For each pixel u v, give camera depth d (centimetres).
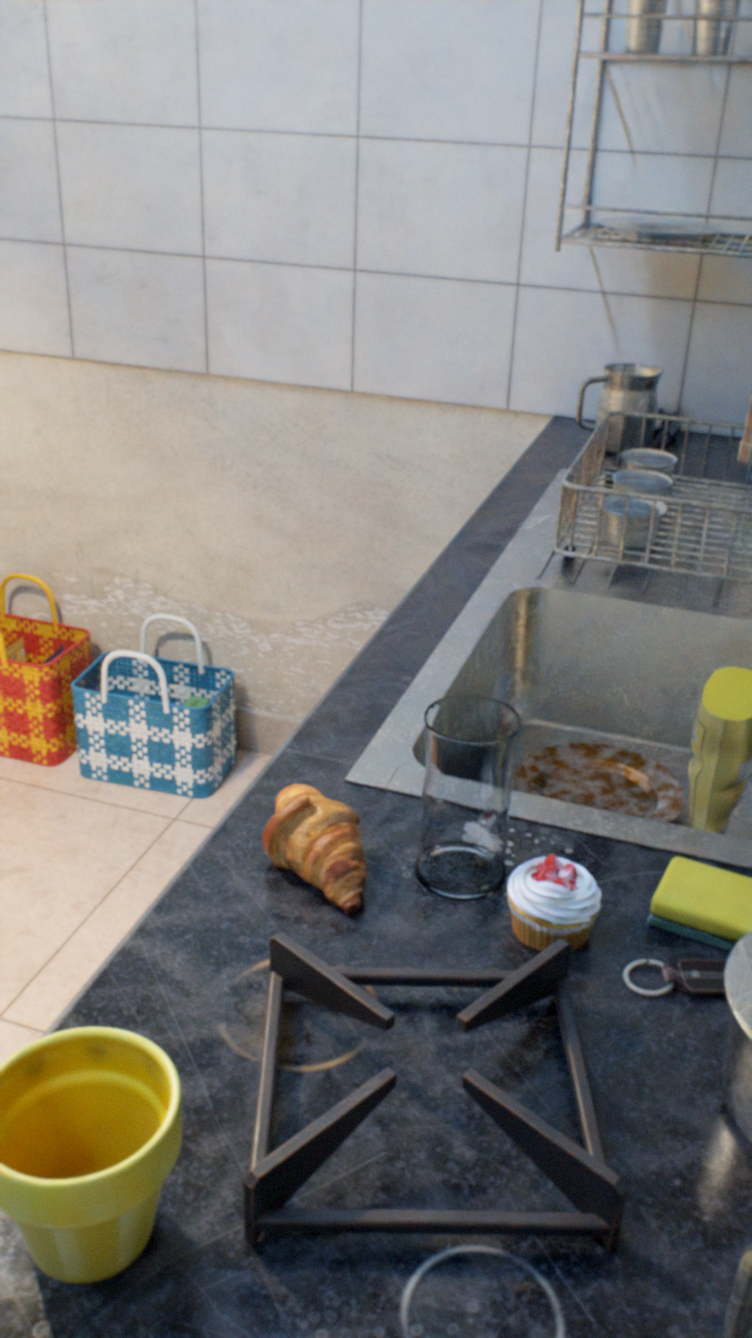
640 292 201.2
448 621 135.6
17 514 265.2
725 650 139.9
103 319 236.7
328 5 198.4
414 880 92.9
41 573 269.9
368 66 200.4
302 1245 64.3
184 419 241.3
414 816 100.7
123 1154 66.3
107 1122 66.0
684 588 145.3
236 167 215.0
